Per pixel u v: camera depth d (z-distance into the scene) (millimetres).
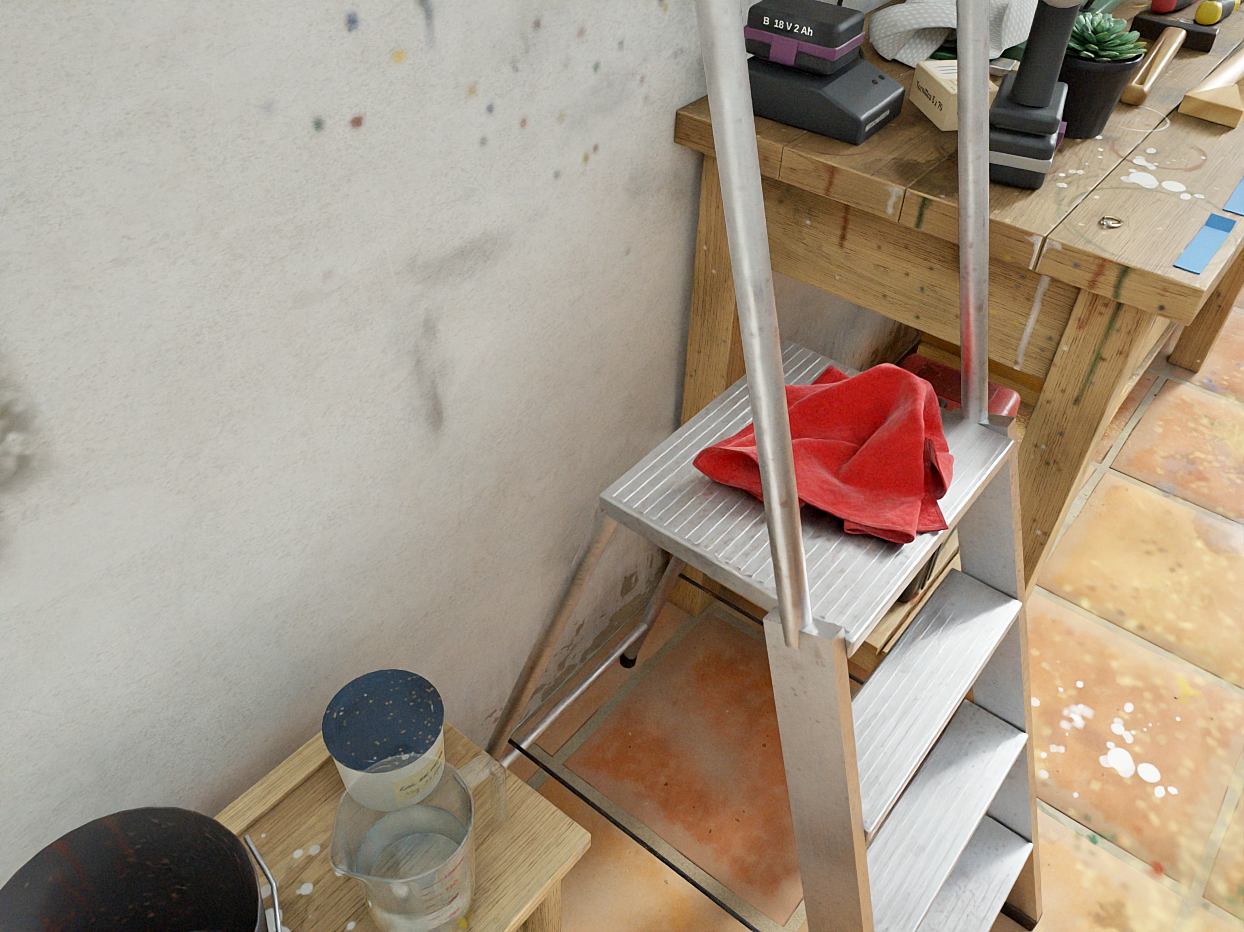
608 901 1398
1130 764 1577
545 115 1016
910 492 858
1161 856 1467
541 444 1286
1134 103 1222
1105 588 1850
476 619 1351
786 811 1505
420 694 1033
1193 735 1621
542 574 1443
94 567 825
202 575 924
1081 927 1387
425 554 1190
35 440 735
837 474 883
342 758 975
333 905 958
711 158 1238
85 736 898
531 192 1052
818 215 1201
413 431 1072
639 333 1358
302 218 836
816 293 1790
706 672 1690
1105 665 1720
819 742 812
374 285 934
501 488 1257
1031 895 1335
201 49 704
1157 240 981
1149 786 1551
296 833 1011
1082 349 1061
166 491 849
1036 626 1780
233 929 927
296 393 916
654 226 1270
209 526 904
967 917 1196
